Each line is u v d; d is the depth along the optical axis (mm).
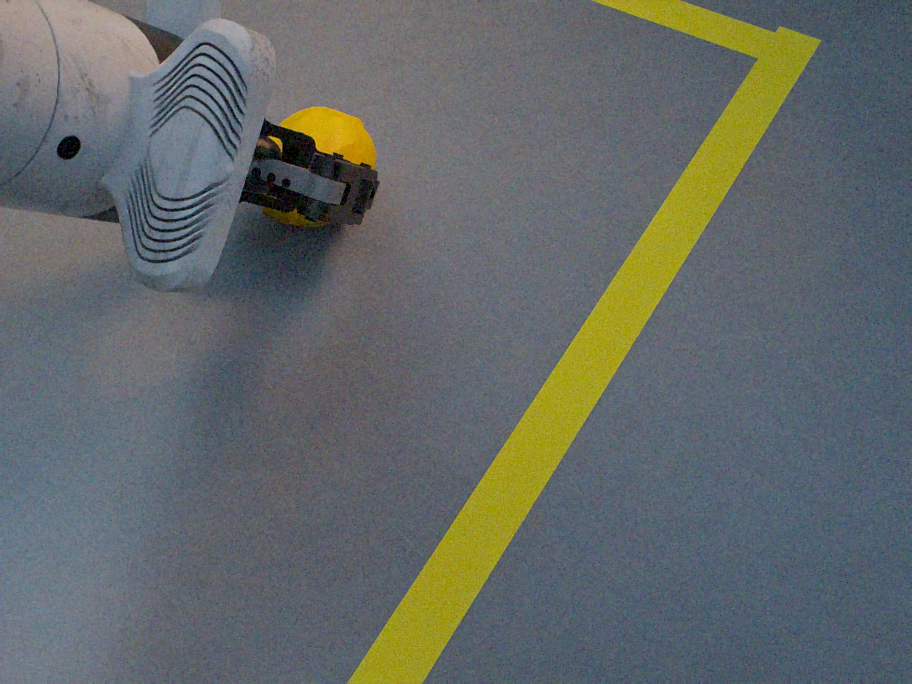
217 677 451
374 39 665
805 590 468
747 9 674
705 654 453
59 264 572
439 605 466
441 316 550
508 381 528
